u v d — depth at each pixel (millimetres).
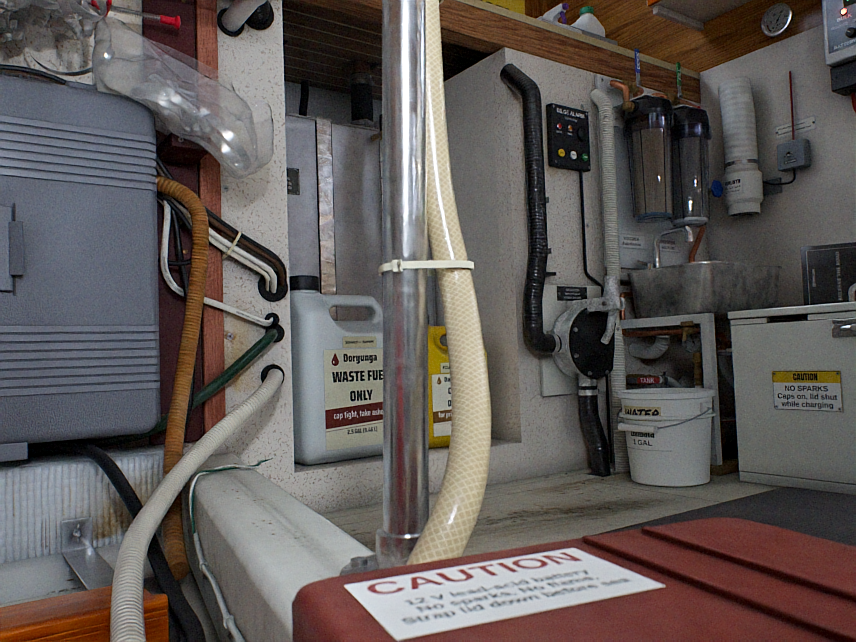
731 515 1161
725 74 2005
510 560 313
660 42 2185
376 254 1771
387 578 293
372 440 1426
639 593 266
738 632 227
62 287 959
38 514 952
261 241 1273
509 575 292
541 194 1546
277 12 1319
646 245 1872
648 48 2221
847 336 1290
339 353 1390
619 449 1653
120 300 1000
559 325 1648
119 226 1005
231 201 1245
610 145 1756
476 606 257
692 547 322
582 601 259
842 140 1747
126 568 664
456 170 1795
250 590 532
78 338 964
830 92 1770
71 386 957
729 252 1996
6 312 920
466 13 1576
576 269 1732
